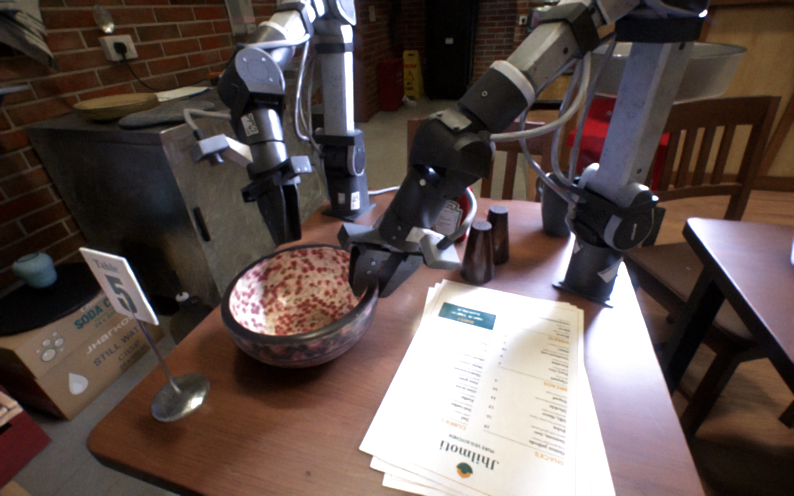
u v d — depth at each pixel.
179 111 1.278
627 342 0.486
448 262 0.388
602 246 0.515
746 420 1.144
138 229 1.385
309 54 3.028
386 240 0.443
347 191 0.782
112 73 1.564
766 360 1.325
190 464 0.379
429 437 0.389
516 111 0.379
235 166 1.486
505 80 0.365
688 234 0.721
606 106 1.414
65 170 1.330
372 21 4.214
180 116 1.209
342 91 0.706
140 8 1.648
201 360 0.494
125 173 1.249
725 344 0.883
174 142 1.179
